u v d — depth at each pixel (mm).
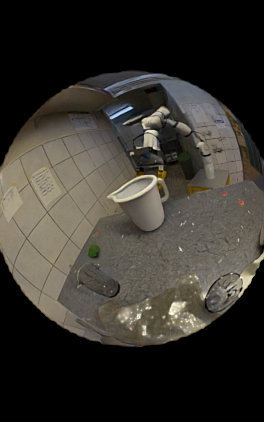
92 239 661
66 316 306
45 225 468
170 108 1606
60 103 394
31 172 409
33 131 354
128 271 383
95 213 838
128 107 2194
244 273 138
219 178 770
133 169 1688
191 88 558
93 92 512
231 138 903
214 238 315
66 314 319
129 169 1559
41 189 474
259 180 298
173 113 1659
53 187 552
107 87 829
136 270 373
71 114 679
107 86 800
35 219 417
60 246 520
